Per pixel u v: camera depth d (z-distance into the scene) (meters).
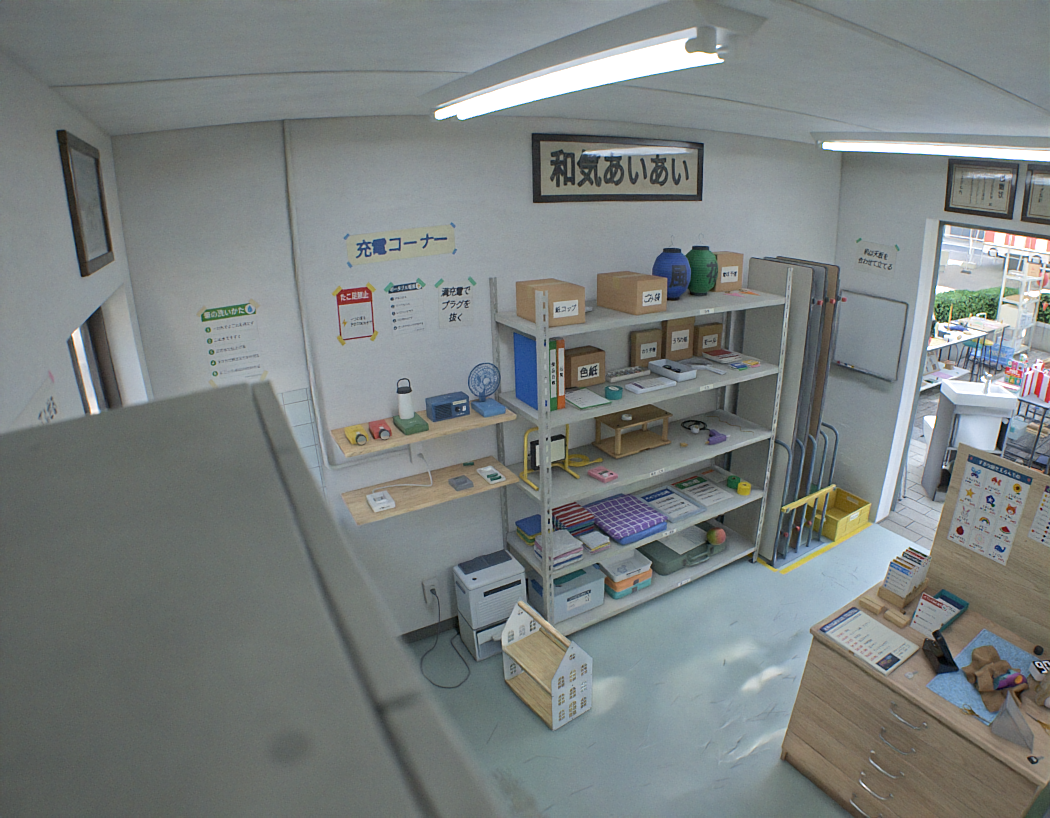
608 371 3.159
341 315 2.374
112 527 0.271
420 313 2.550
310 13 0.818
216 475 0.327
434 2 0.833
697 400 3.604
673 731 2.511
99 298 1.305
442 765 0.160
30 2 0.604
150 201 1.854
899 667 1.814
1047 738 1.459
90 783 0.139
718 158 3.117
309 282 2.265
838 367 4.084
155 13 0.700
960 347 7.914
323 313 2.334
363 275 2.370
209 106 1.504
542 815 2.131
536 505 3.213
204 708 0.171
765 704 2.622
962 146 2.244
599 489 2.794
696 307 2.804
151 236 1.895
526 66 1.279
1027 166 2.652
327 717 0.172
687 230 3.161
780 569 3.611
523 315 2.590
